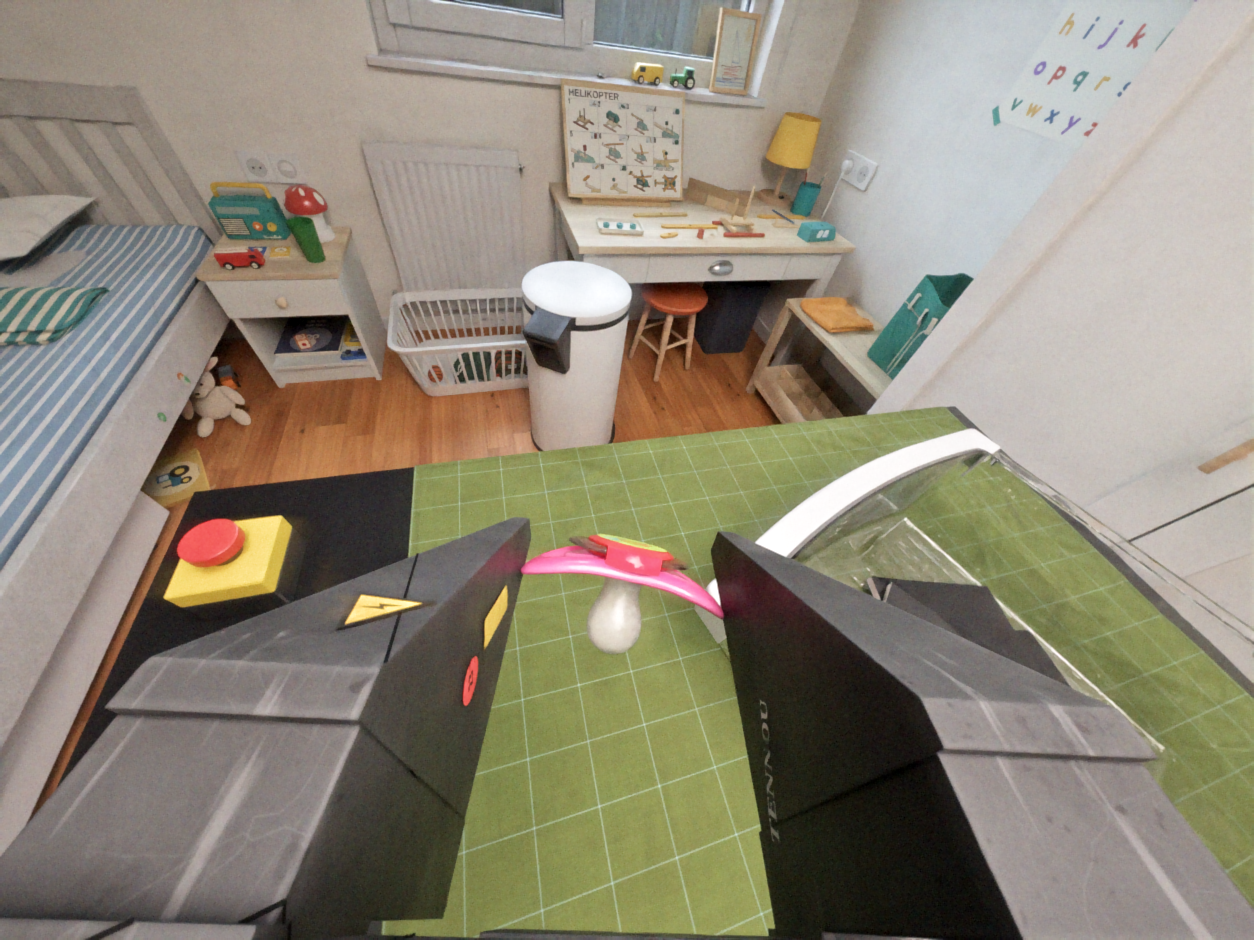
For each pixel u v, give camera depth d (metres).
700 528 0.494
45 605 0.749
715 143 1.636
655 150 1.468
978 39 1.121
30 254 1.160
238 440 1.379
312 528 0.436
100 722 0.316
